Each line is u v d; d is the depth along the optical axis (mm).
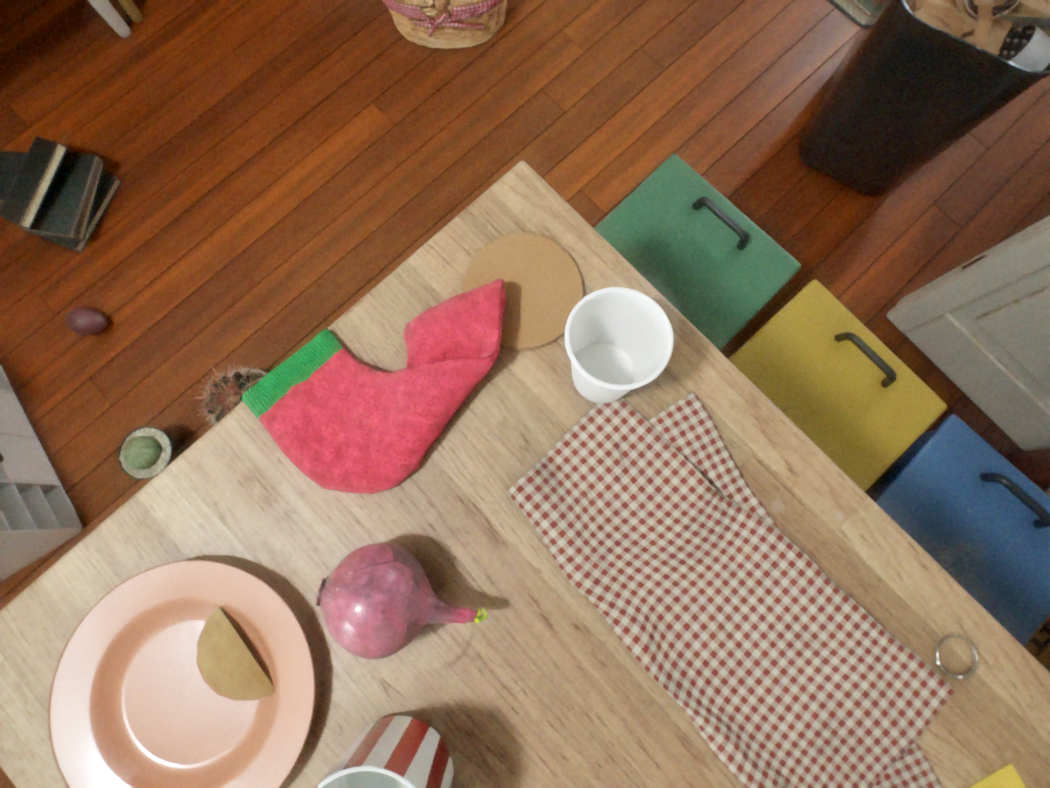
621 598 473
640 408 509
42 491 1367
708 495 488
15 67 1579
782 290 1482
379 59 1588
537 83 1578
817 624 477
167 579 467
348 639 415
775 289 962
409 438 480
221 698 463
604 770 460
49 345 1449
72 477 1395
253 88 1571
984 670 474
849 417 926
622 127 1557
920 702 468
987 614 481
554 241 534
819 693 468
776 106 1572
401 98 1569
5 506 1248
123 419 1419
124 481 1394
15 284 1475
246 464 499
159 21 1605
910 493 907
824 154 1459
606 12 1616
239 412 507
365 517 492
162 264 1486
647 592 480
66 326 1458
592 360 507
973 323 1273
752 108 1568
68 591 481
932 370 1449
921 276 1490
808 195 1526
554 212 539
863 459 915
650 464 497
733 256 971
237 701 463
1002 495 907
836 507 495
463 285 521
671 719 466
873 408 929
